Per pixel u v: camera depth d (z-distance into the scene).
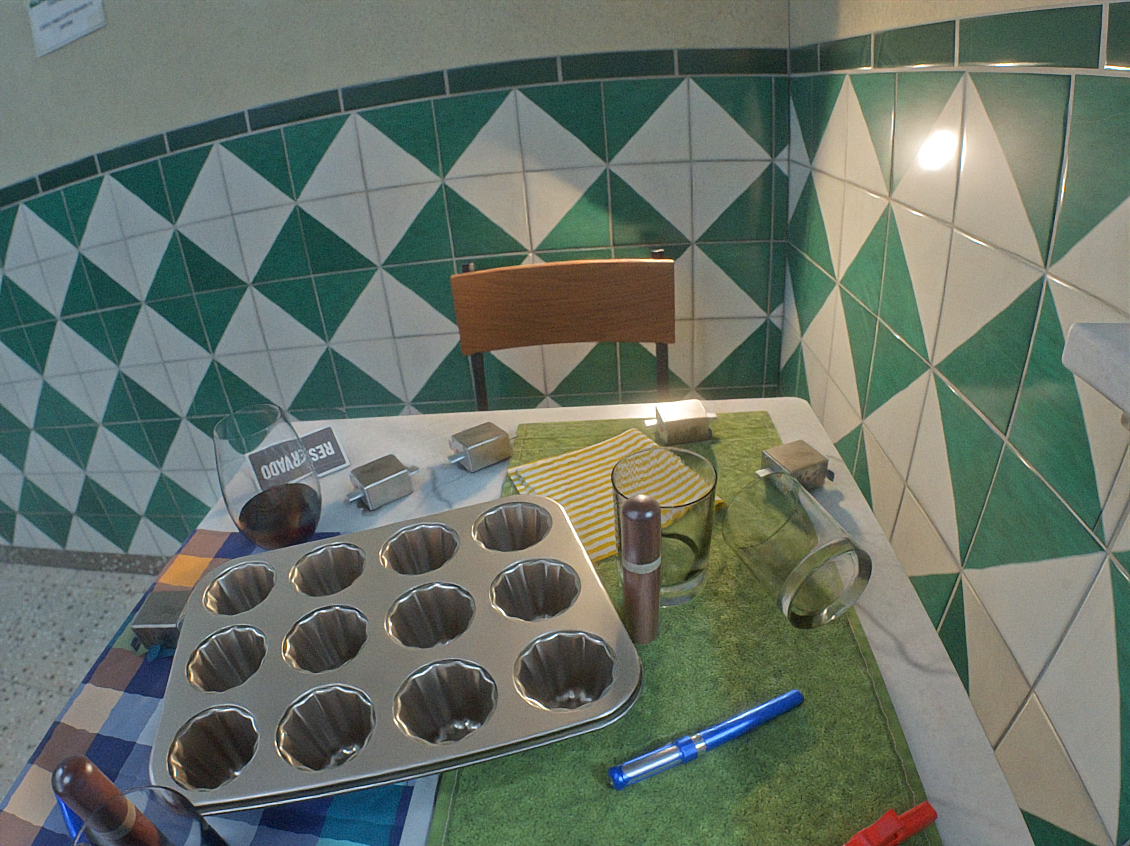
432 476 0.660
